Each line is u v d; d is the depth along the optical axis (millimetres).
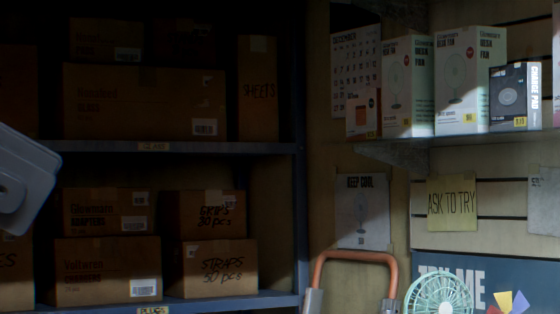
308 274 3277
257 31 3474
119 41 2994
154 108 3038
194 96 3104
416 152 2703
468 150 2601
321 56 3164
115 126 2977
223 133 3160
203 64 3164
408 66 2360
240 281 3251
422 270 2779
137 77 3006
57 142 2833
